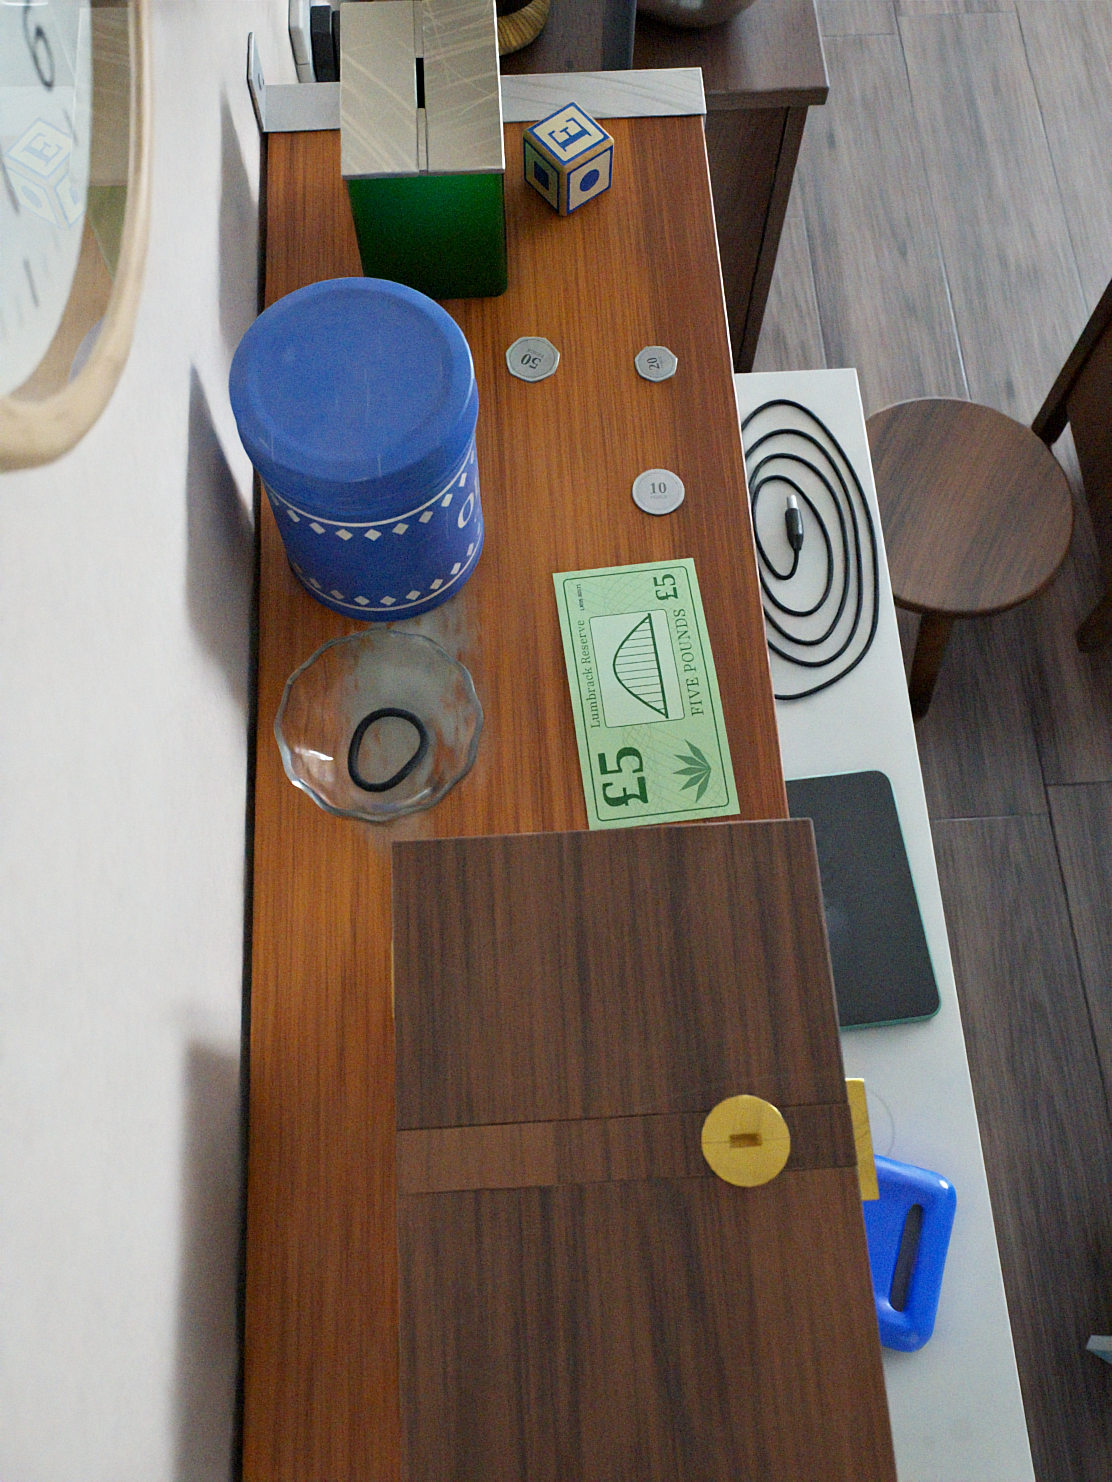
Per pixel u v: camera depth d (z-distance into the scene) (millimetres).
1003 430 1671
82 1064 379
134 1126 424
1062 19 2265
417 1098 475
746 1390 444
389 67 653
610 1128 472
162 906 470
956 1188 878
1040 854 1761
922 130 2180
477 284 704
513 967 492
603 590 655
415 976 490
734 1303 453
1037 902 1738
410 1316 451
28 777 349
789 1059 481
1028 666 1853
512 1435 439
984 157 2162
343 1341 540
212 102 629
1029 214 2123
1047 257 2094
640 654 641
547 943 495
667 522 670
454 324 561
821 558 1037
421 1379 444
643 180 744
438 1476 434
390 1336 541
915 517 1633
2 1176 319
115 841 420
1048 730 1821
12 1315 320
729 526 670
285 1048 580
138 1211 424
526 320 712
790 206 2125
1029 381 2015
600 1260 457
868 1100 897
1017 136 2177
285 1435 528
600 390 697
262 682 639
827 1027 485
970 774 1798
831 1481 434
